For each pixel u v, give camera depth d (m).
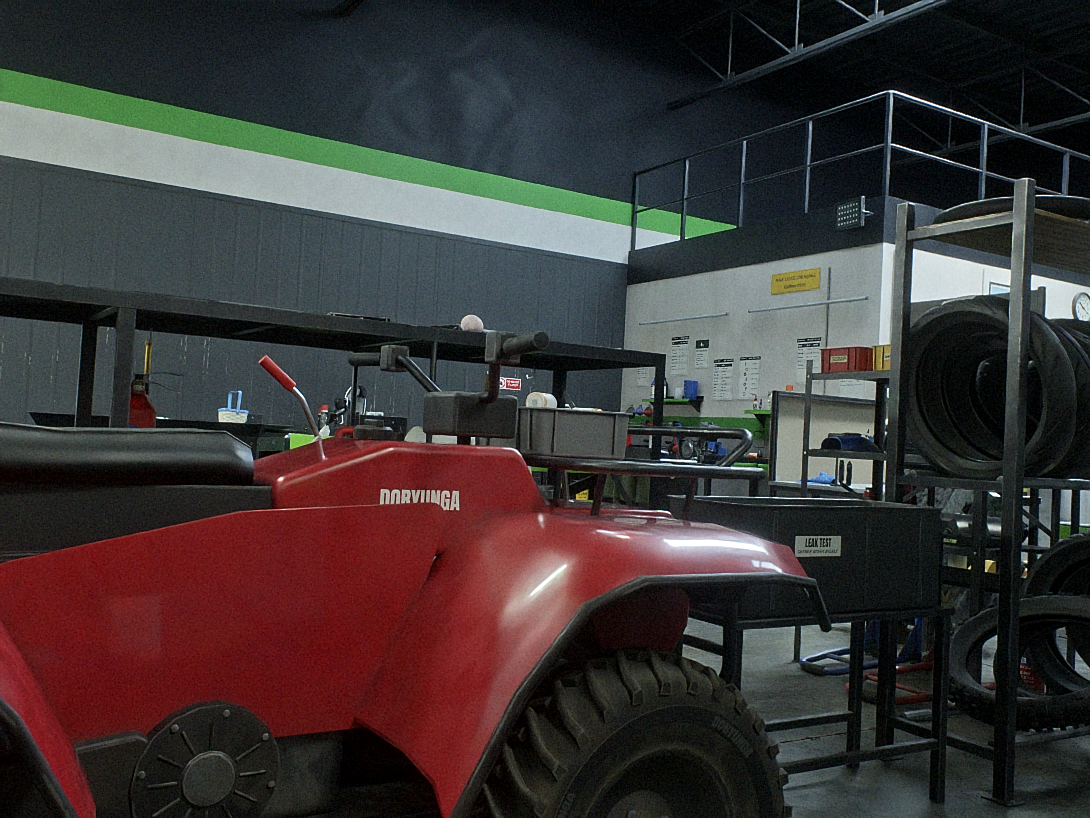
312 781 1.672
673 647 2.078
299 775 1.661
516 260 10.929
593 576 1.495
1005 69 12.551
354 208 9.952
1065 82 13.487
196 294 9.153
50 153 8.533
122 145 8.830
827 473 8.064
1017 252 2.849
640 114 11.824
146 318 3.039
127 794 1.480
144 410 2.930
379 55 10.097
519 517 1.788
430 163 10.389
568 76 11.291
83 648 1.473
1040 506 9.808
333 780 1.694
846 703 3.787
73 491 1.492
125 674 1.502
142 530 1.542
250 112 9.416
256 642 1.605
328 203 9.811
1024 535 4.080
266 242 9.491
